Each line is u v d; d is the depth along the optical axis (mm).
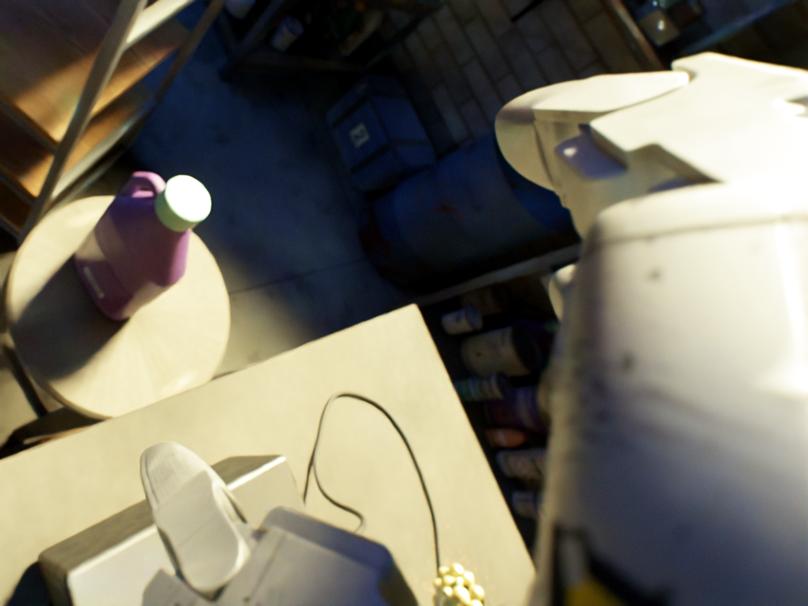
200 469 104
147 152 1544
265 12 1615
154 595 77
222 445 365
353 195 2001
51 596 254
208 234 1544
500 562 463
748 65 75
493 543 468
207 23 1066
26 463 297
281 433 395
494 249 1603
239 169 1724
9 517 282
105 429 328
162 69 1719
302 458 396
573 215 95
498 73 1790
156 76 1691
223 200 1630
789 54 1231
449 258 1695
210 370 658
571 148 88
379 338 495
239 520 100
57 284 597
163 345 637
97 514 306
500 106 1802
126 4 583
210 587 73
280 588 68
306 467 395
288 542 74
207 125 1726
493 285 1805
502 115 127
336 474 407
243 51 1734
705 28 1344
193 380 640
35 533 286
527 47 1701
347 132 2013
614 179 74
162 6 711
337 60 2110
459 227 1582
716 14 1323
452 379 1690
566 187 92
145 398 598
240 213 1647
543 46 1662
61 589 229
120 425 333
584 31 1563
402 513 426
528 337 1686
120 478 321
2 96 832
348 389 449
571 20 1587
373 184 1973
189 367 644
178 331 656
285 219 1746
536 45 1678
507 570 464
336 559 67
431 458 469
